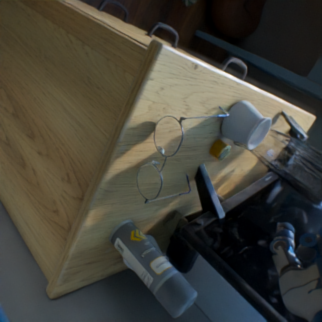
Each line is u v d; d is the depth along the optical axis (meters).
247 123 0.466
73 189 0.431
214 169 0.589
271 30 1.672
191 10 1.412
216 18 1.438
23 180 0.528
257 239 0.505
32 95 0.503
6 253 0.500
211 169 0.579
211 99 0.431
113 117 0.373
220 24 1.459
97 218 0.410
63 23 0.442
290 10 1.601
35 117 0.497
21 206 0.535
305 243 0.355
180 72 0.350
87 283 0.505
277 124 0.691
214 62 1.781
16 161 0.544
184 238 0.495
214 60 1.770
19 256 0.507
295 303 0.319
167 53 0.318
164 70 0.330
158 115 0.370
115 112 0.371
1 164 0.587
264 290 0.427
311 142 1.553
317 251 0.354
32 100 0.503
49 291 0.454
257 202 0.584
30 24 0.506
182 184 0.530
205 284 0.660
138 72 0.326
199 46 1.605
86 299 0.493
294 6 1.587
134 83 0.330
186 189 0.554
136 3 1.190
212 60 1.756
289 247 0.376
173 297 0.387
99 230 0.432
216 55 1.754
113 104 0.373
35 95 0.496
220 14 1.408
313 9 1.526
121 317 0.493
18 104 0.536
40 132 0.487
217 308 0.610
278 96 1.658
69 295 0.485
